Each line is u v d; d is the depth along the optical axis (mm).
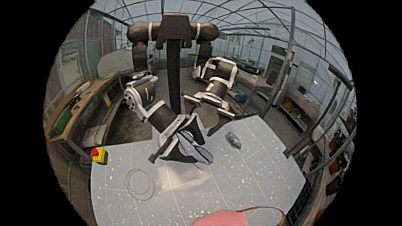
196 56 377
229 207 202
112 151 292
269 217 124
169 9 1409
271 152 382
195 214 182
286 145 1202
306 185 256
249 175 299
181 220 157
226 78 236
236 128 502
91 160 286
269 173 294
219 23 2568
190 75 3326
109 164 239
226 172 314
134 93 136
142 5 769
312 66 1193
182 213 180
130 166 272
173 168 310
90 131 506
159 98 1925
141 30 181
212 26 257
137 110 155
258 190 241
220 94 217
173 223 142
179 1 1073
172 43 285
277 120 1761
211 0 1084
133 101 140
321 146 450
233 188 261
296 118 1617
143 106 164
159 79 2855
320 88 1145
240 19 1956
